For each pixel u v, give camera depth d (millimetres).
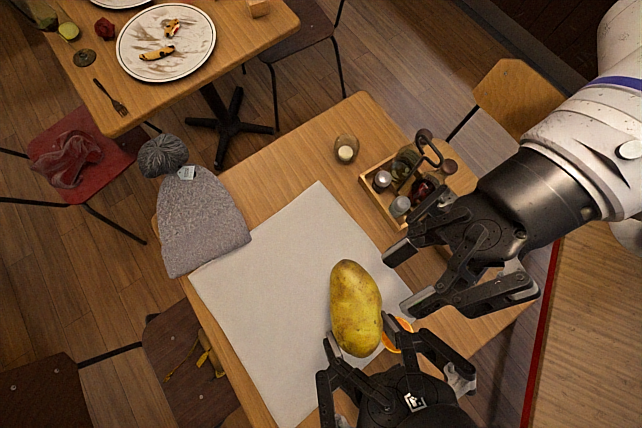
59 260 1407
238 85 1708
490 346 1275
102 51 851
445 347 249
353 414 569
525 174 213
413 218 305
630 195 184
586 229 809
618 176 181
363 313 280
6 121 1648
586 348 719
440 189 299
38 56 1788
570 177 197
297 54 1774
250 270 655
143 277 1378
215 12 893
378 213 693
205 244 648
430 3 1891
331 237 676
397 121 1623
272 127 1578
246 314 626
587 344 722
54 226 1459
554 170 202
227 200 683
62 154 1040
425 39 1800
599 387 694
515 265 211
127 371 1258
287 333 614
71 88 1714
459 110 1642
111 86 813
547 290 789
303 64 1750
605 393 691
